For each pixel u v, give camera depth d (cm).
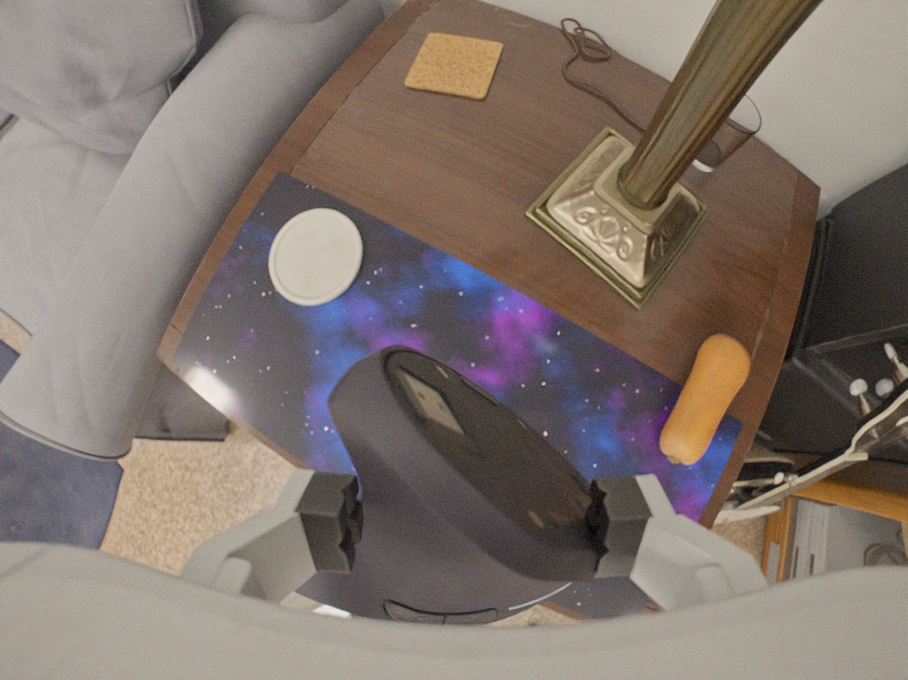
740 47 17.7
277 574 7.9
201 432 87.3
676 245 44.1
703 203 46.9
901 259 33.5
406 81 49.2
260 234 47.3
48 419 43.6
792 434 76.6
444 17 51.6
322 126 49.2
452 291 45.8
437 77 49.2
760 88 44.9
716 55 19.5
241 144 53.9
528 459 10.8
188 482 100.0
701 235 46.3
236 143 53.2
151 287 50.9
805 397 57.8
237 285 46.5
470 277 46.0
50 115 52.9
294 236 46.4
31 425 42.7
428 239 46.8
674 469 42.8
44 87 47.1
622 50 54.4
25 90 48.2
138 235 48.2
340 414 7.1
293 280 45.7
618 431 43.5
